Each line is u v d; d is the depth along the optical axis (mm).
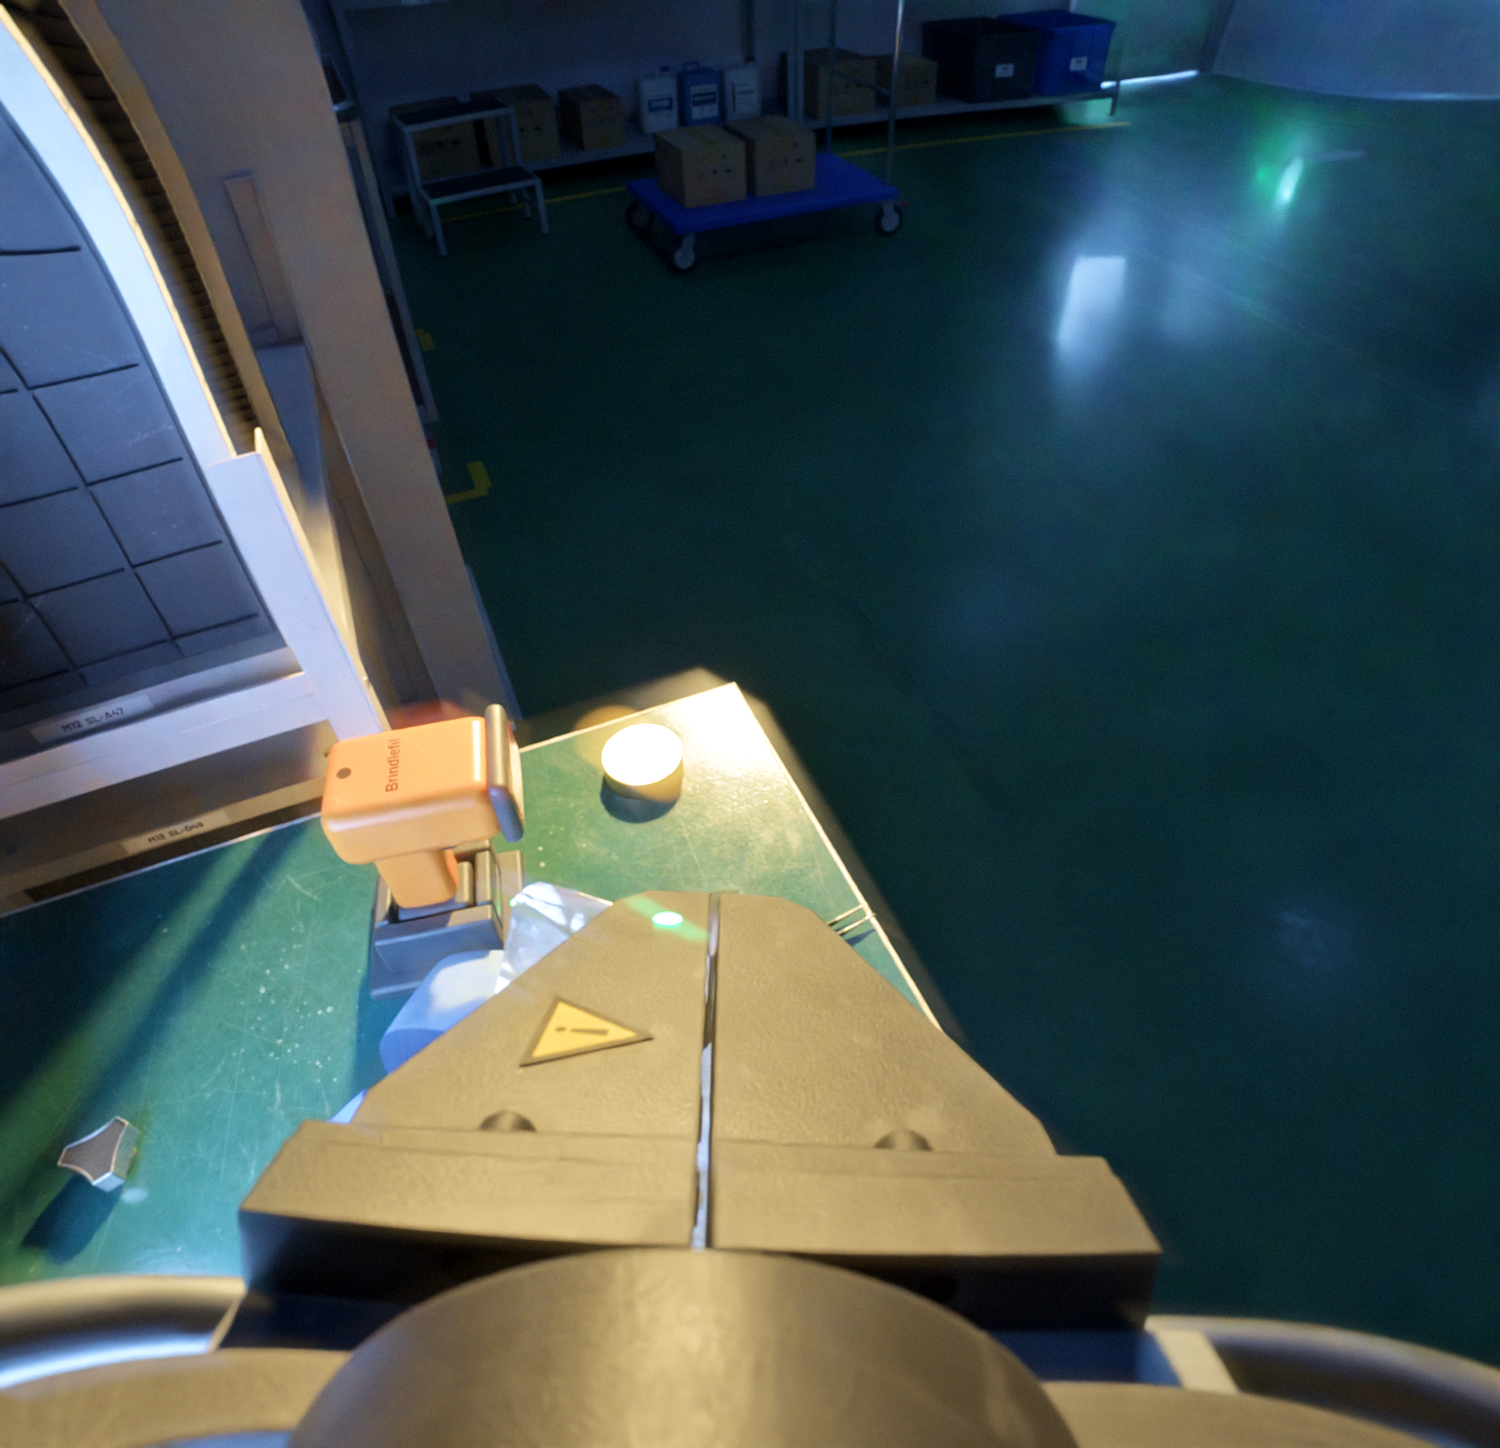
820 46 4684
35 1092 533
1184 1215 1131
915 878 1502
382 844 484
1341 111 4796
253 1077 538
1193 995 1343
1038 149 4414
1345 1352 72
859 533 2180
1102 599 1979
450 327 3086
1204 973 1366
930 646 1893
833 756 1692
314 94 1006
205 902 626
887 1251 66
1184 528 2150
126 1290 71
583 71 4356
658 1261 52
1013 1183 74
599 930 133
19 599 605
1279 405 2559
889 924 1444
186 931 610
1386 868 1477
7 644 626
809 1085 98
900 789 1632
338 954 596
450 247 3649
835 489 2315
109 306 519
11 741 651
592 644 1934
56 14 560
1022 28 4597
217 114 985
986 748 1693
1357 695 1755
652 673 1865
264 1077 538
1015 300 3088
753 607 2002
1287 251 3423
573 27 4207
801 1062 102
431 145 3875
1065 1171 76
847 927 589
